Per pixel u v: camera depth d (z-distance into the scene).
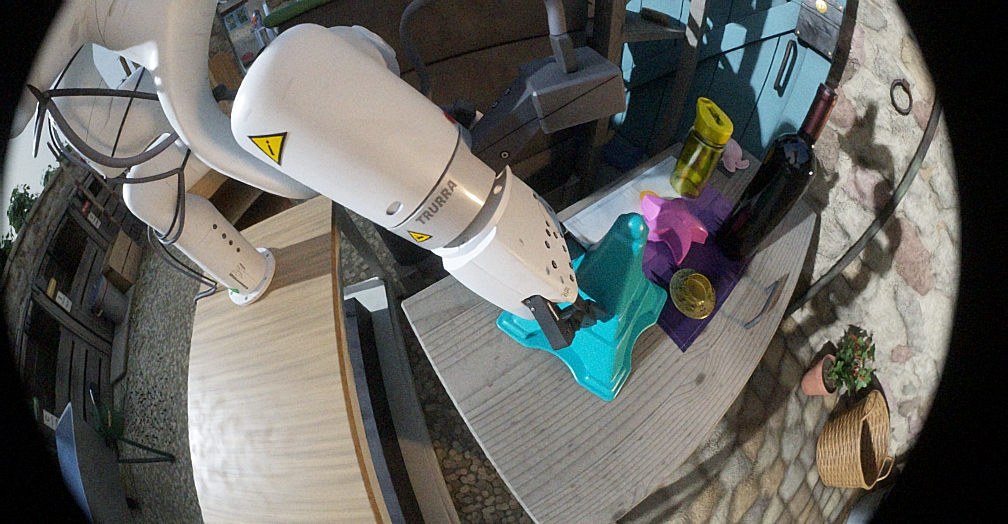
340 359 0.353
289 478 0.244
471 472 0.605
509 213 0.170
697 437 0.221
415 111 0.123
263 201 1.253
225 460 0.244
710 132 0.321
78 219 0.666
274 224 0.526
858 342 0.304
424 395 0.745
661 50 0.701
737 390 0.239
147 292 1.083
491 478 0.591
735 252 0.328
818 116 0.145
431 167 0.129
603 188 0.457
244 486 0.224
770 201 0.244
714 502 0.407
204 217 0.306
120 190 1.286
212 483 0.213
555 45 0.102
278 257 0.470
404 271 0.522
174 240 0.261
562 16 0.092
